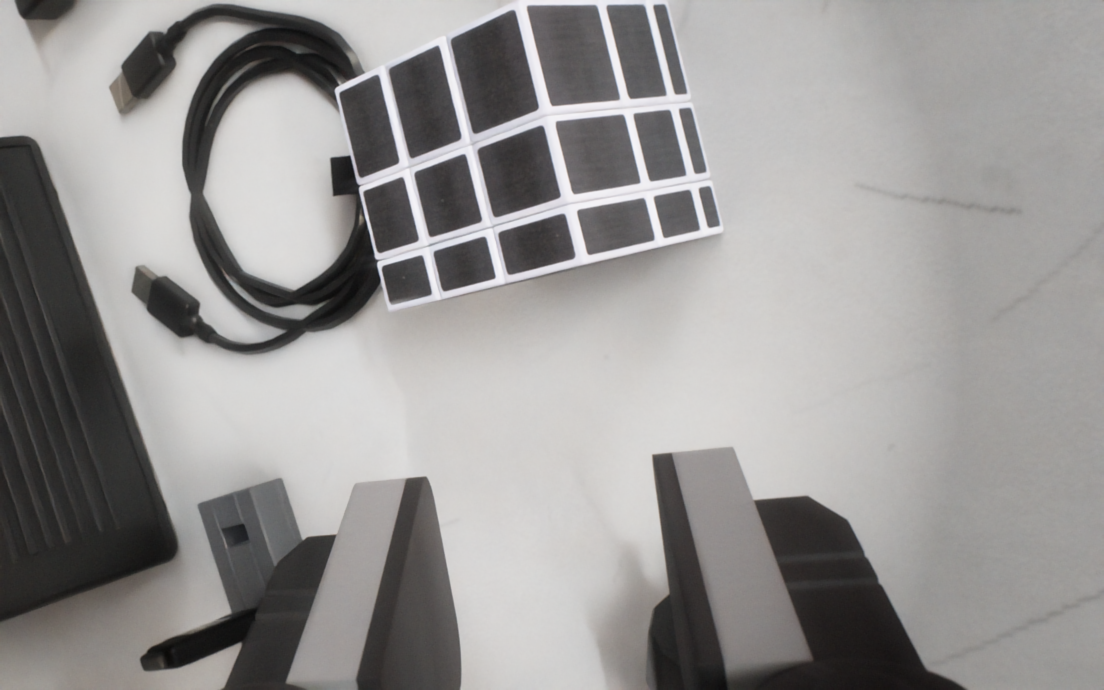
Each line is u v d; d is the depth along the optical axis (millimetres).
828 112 256
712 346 287
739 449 286
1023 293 234
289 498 421
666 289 293
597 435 316
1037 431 236
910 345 252
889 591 264
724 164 276
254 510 412
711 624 78
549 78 247
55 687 589
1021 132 229
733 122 273
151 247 459
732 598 81
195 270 440
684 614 83
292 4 377
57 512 440
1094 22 217
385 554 98
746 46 267
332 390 394
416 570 101
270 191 400
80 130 483
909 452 256
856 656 78
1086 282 225
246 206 411
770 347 275
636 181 260
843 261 259
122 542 451
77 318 474
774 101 265
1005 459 241
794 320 270
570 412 322
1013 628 246
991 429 242
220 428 446
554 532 333
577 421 321
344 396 390
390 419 375
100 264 489
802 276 267
